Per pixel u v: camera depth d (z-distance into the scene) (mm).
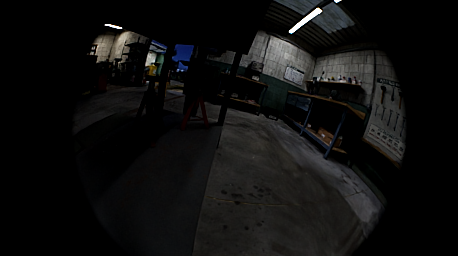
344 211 521
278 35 2541
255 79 2738
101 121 556
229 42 632
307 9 1213
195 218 248
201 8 260
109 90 1795
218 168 794
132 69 2707
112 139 357
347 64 1572
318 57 2679
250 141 1368
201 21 372
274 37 2615
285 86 3167
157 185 296
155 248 121
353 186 861
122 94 1742
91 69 851
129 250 70
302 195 699
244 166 896
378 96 867
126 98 1571
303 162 1201
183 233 194
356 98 1423
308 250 292
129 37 2246
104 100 1152
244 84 3146
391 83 506
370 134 1052
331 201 643
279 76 3062
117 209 145
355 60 1302
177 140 576
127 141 405
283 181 822
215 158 891
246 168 879
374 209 419
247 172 836
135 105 1388
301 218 503
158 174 337
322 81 2262
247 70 3003
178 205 266
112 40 1933
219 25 406
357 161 1245
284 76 3045
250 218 483
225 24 390
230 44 668
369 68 971
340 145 1743
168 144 518
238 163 913
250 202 584
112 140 352
